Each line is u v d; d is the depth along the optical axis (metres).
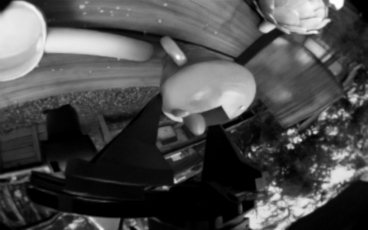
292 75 0.178
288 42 0.155
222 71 0.073
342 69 0.510
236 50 0.223
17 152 0.607
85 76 0.141
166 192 0.056
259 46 0.202
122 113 1.689
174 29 0.129
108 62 0.140
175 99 0.086
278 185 8.158
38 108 0.763
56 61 0.093
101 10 0.065
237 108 0.092
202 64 0.075
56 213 2.548
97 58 0.124
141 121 0.061
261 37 0.189
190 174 2.017
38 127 0.892
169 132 1.989
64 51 0.065
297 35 0.208
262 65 0.215
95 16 0.069
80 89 0.157
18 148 0.638
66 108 0.163
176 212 0.065
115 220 0.138
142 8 0.083
